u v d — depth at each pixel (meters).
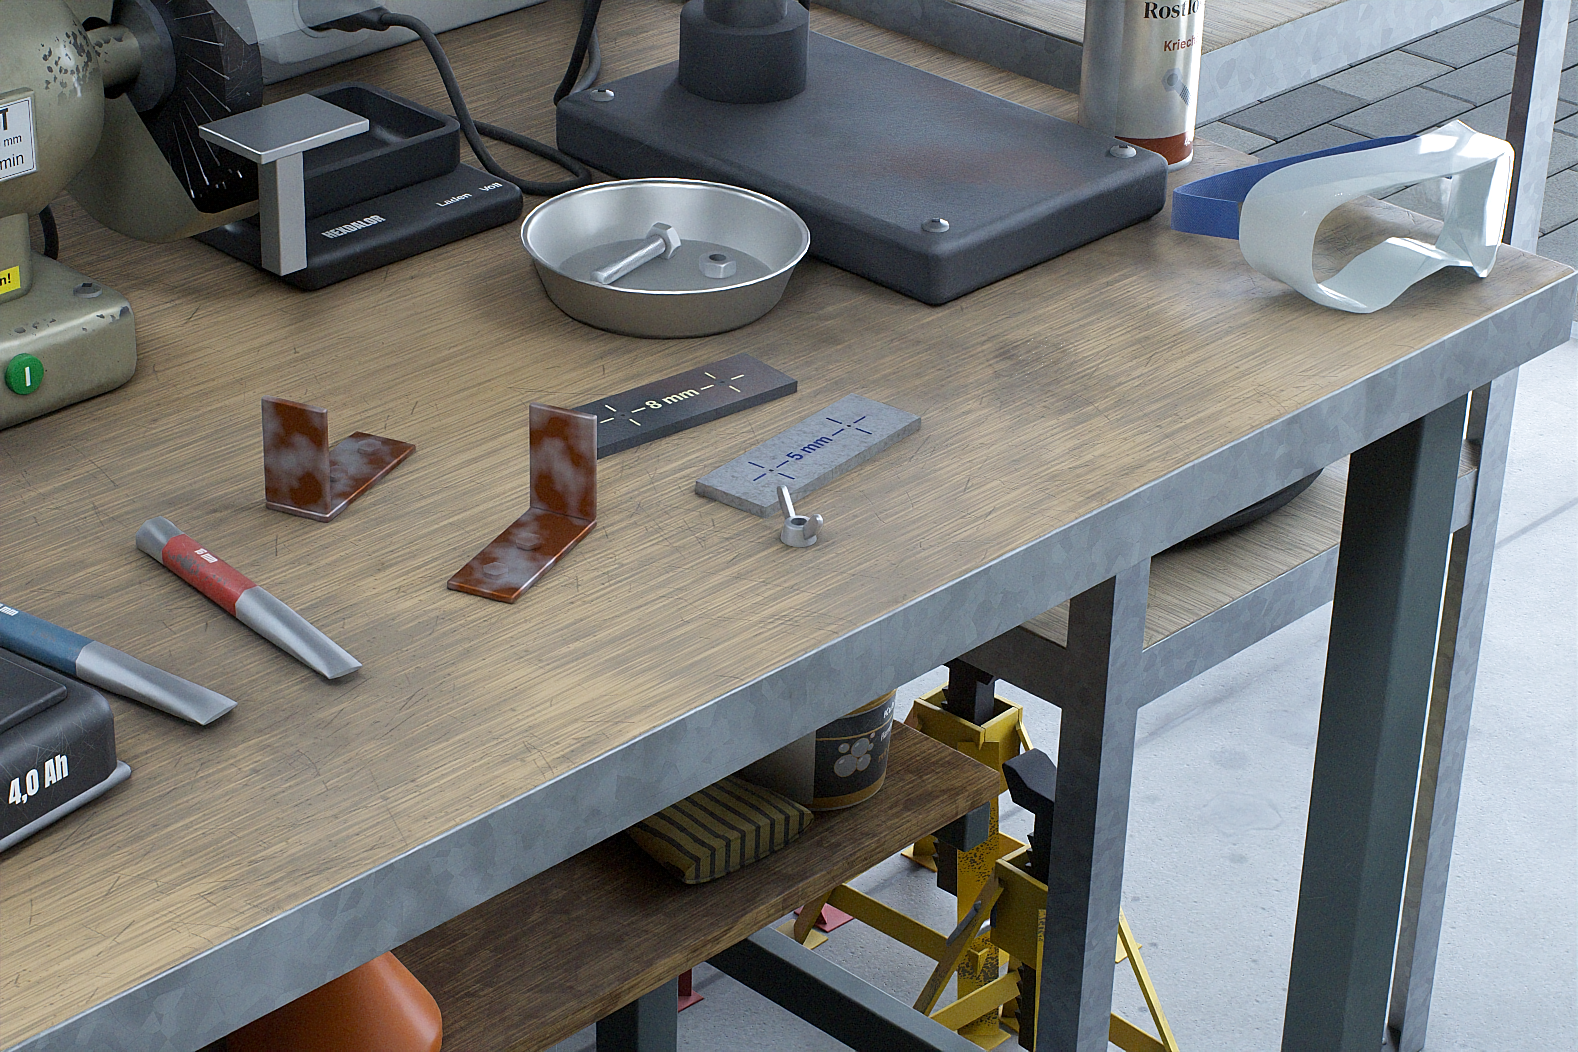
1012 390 1.686
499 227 1.843
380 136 1.891
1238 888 2.935
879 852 2.166
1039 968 2.519
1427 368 1.757
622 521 1.555
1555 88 2.369
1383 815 1.978
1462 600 2.530
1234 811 3.042
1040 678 2.260
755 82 1.910
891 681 1.510
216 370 1.679
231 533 1.534
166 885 1.291
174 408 1.642
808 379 1.690
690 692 1.425
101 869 1.299
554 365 1.696
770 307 1.749
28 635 1.424
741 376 1.677
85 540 1.524
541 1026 1.981
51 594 1.481
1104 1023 2.364
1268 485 1.683
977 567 1.531
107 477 1.578
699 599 1.494
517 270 1.795
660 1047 2.567
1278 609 2.345
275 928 1.279
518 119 1.981
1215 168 1.947
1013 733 2.748
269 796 1.346
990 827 2.724
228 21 1.627
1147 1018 2.768
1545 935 2.887
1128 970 2.825
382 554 1.521
